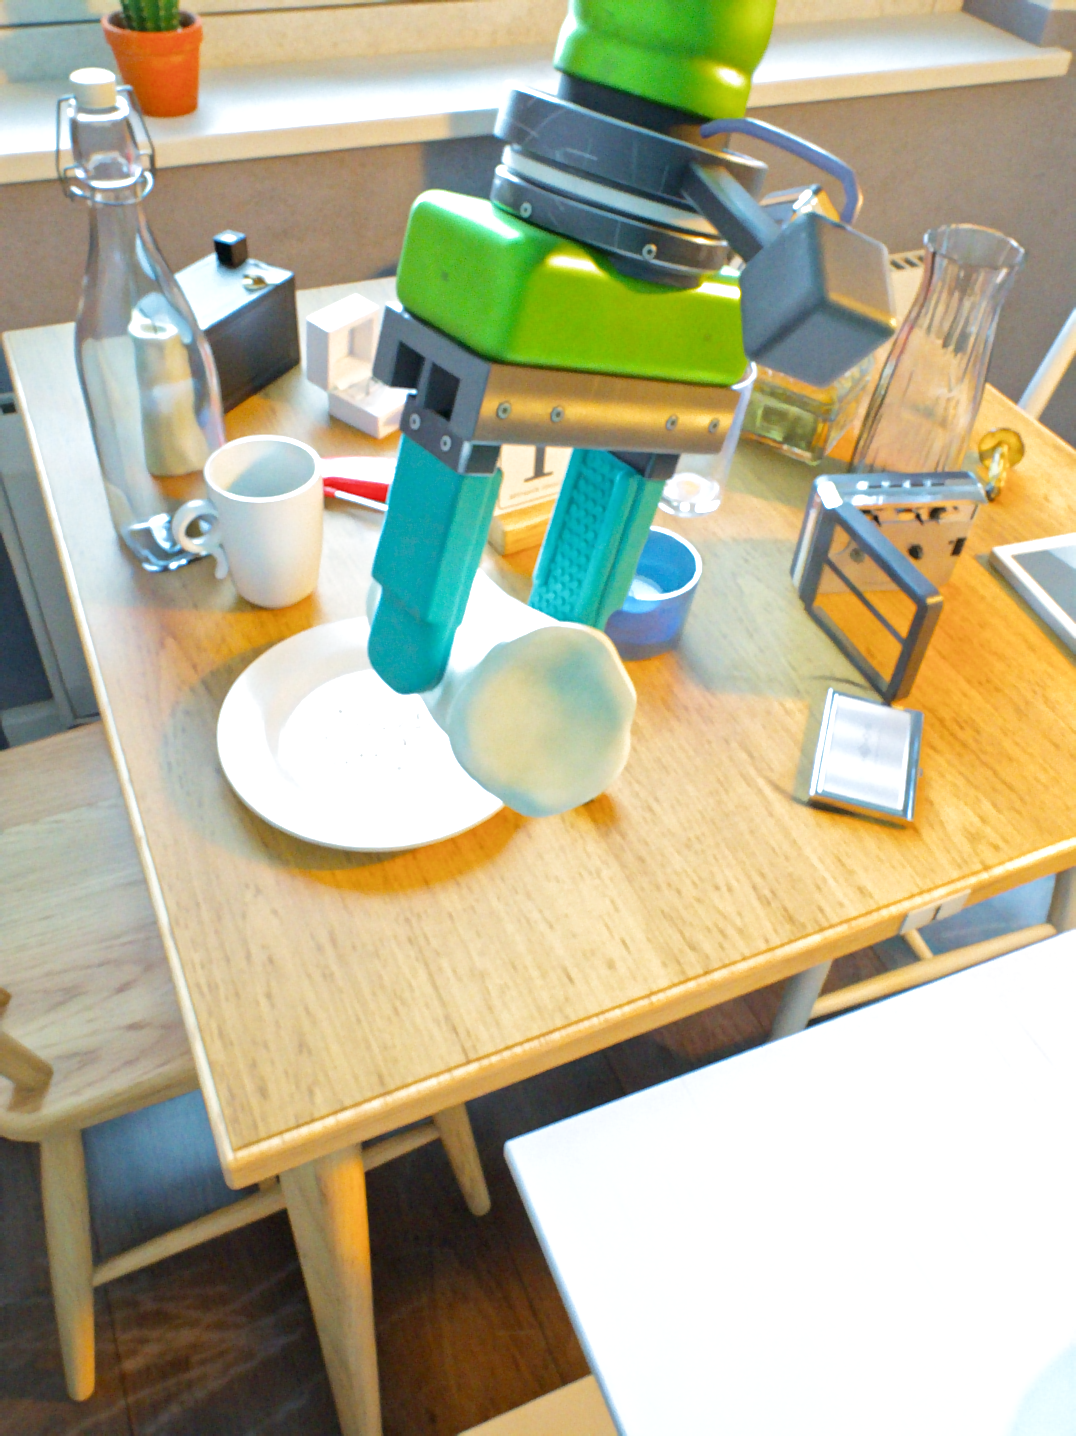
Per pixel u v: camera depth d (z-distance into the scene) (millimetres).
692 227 291
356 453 932
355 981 600
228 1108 549
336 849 658
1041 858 687
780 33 1441
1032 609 844
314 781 683
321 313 929
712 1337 508
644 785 705
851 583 767
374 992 596
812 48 1407
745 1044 1418
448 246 290
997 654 807
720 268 309
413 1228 1244
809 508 800
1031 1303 526
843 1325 515
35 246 1141
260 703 712
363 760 696
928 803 708
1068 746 749
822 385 258
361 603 806
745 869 665
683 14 270
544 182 288
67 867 986
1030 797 716
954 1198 557
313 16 1248
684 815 690
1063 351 1204
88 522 850
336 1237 698
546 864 659
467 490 314
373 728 715
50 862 988
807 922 642
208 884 636
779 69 1344
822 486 784
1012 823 701
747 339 249
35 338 1026
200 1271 1201
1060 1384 503
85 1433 1096
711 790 705
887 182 1507
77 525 847
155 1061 869
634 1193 550
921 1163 568
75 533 841
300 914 626
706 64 277
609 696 335
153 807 671
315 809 657
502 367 287
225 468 762
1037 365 1862
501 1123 1330
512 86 290
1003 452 946
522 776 335
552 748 338
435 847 663
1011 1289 530
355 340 976
